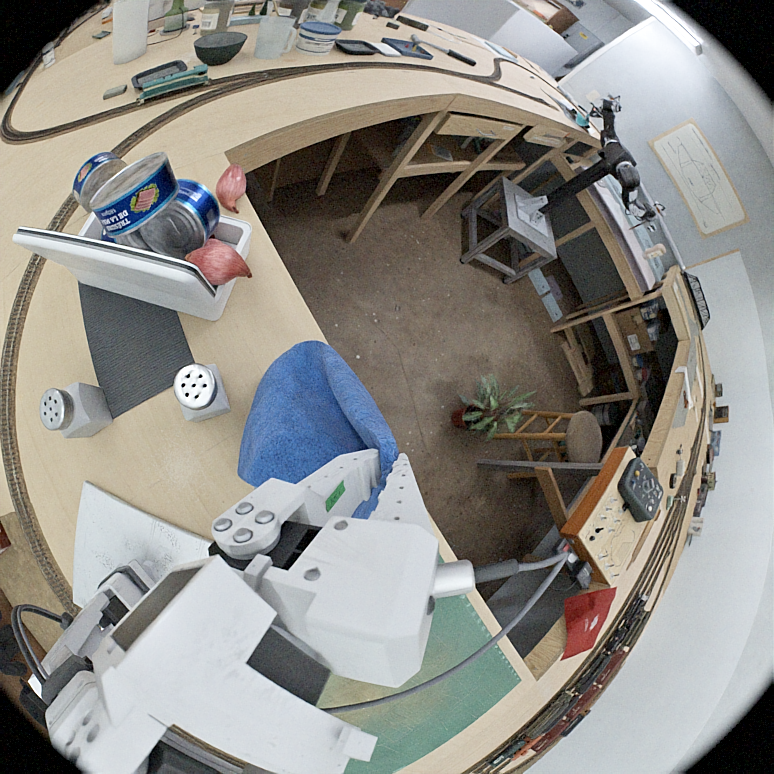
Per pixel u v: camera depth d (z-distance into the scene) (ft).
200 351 1.082
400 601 0.202
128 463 0.911
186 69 0.999
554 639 1.887
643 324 4.981
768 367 3.410
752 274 3.091
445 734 1.204
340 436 0.878
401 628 0.183
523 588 5.177
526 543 6.021
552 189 6.758
